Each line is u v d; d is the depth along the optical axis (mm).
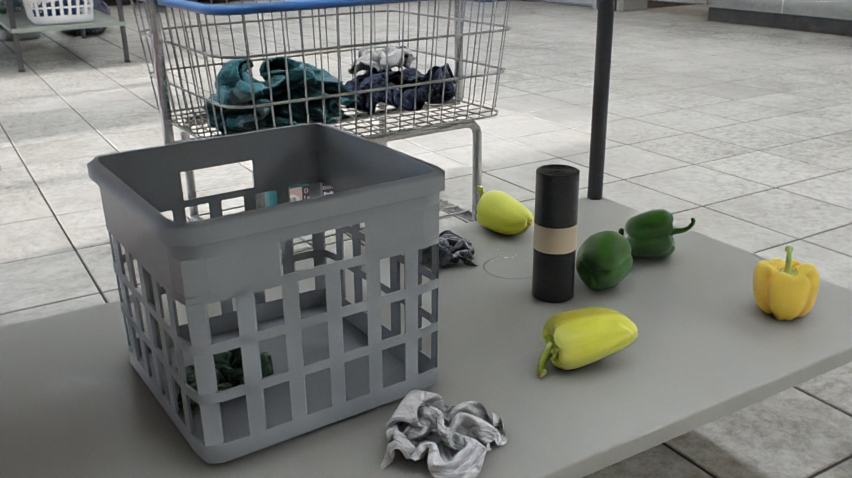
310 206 851
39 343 1176
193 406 985
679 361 1101
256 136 1141
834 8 5806
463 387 1048
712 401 1009
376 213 909
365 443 939
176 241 793
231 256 827
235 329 1194
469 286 1336
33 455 927
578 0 8045
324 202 859
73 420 992
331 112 1800
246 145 1136
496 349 1139
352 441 943
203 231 794
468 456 888
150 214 825
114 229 1001
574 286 1330
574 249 1256
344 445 936
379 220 914
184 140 1723
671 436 976
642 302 1271
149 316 950
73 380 1079
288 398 1019
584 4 7987
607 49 1625
